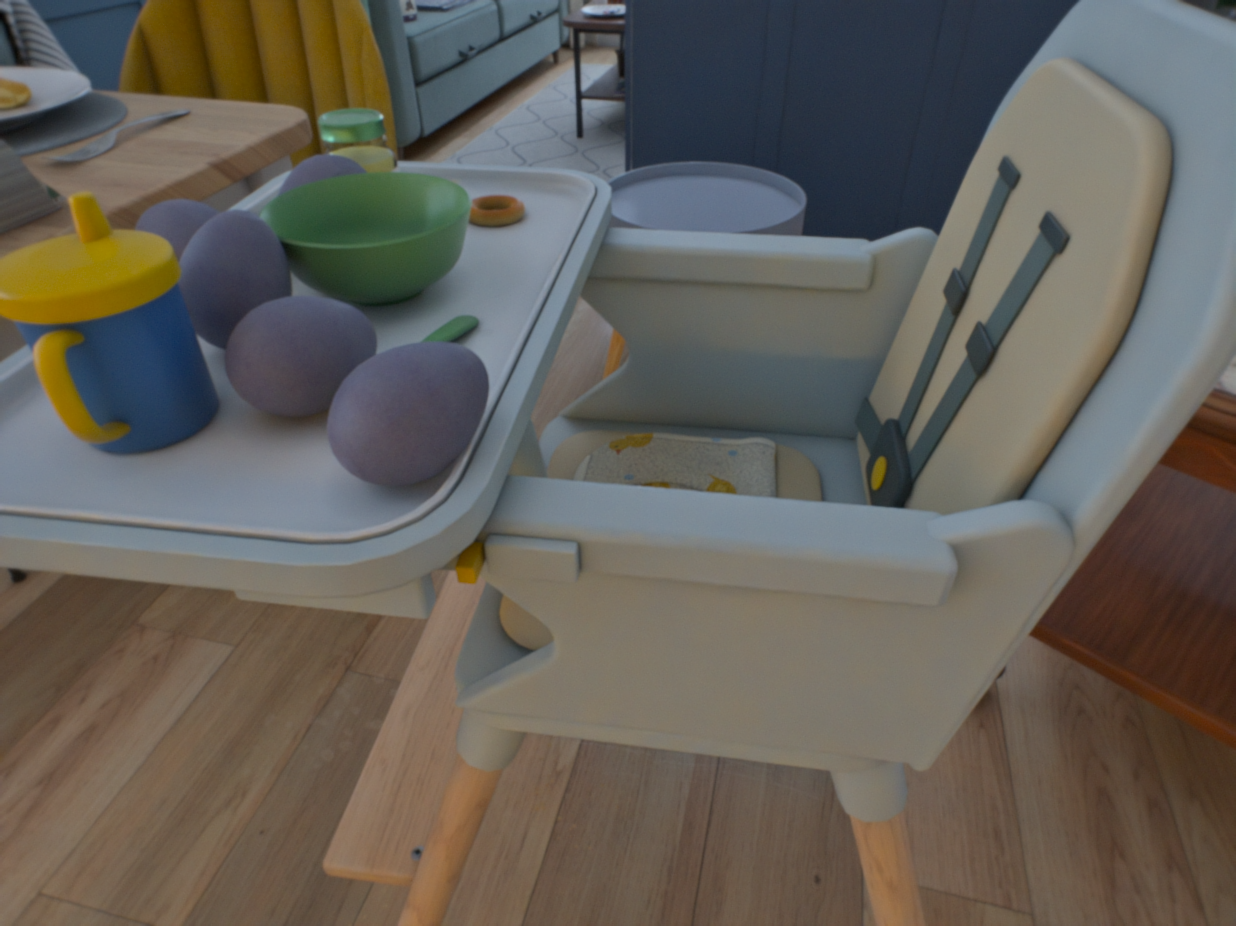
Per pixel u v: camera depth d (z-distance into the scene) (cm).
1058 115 40.9
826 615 39.2
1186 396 29.8
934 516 36.6
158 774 106.5
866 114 198.4
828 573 35.4
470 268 55.3
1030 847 98.3
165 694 116.5
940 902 93.1
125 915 92.7
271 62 131.5
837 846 98.2
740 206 153.8
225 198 84.0
